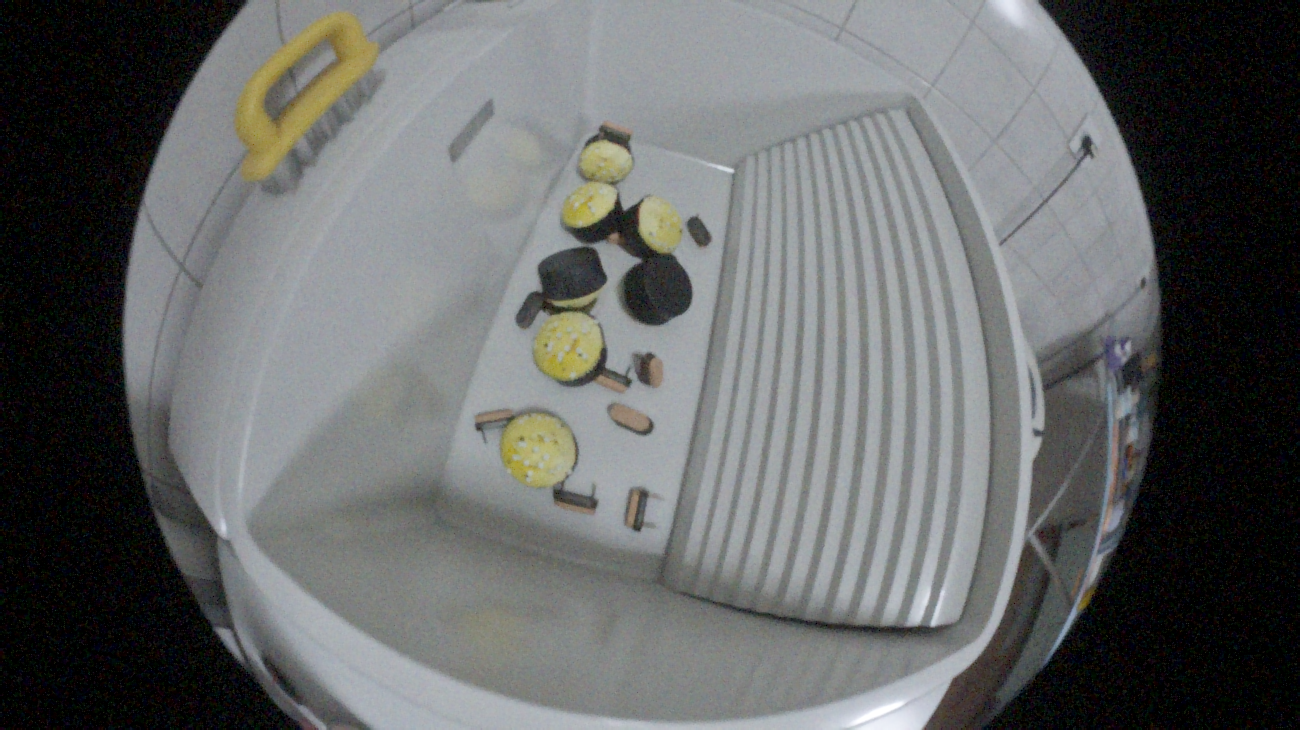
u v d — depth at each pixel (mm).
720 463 330
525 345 390
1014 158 311
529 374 380
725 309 411
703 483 328
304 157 130
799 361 319
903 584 169
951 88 290
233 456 77
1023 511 123
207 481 64
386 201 164
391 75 171
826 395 286
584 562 318
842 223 342
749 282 400
